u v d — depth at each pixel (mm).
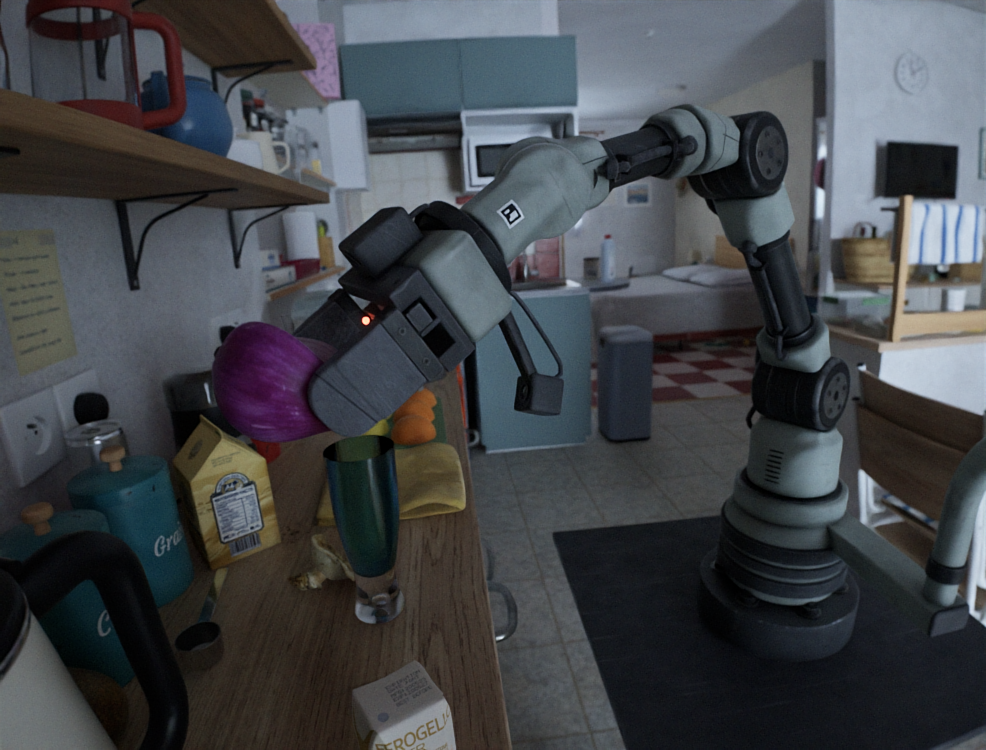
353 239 283
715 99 5998
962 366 1318
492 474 2826
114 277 704
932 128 2986
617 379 3029
